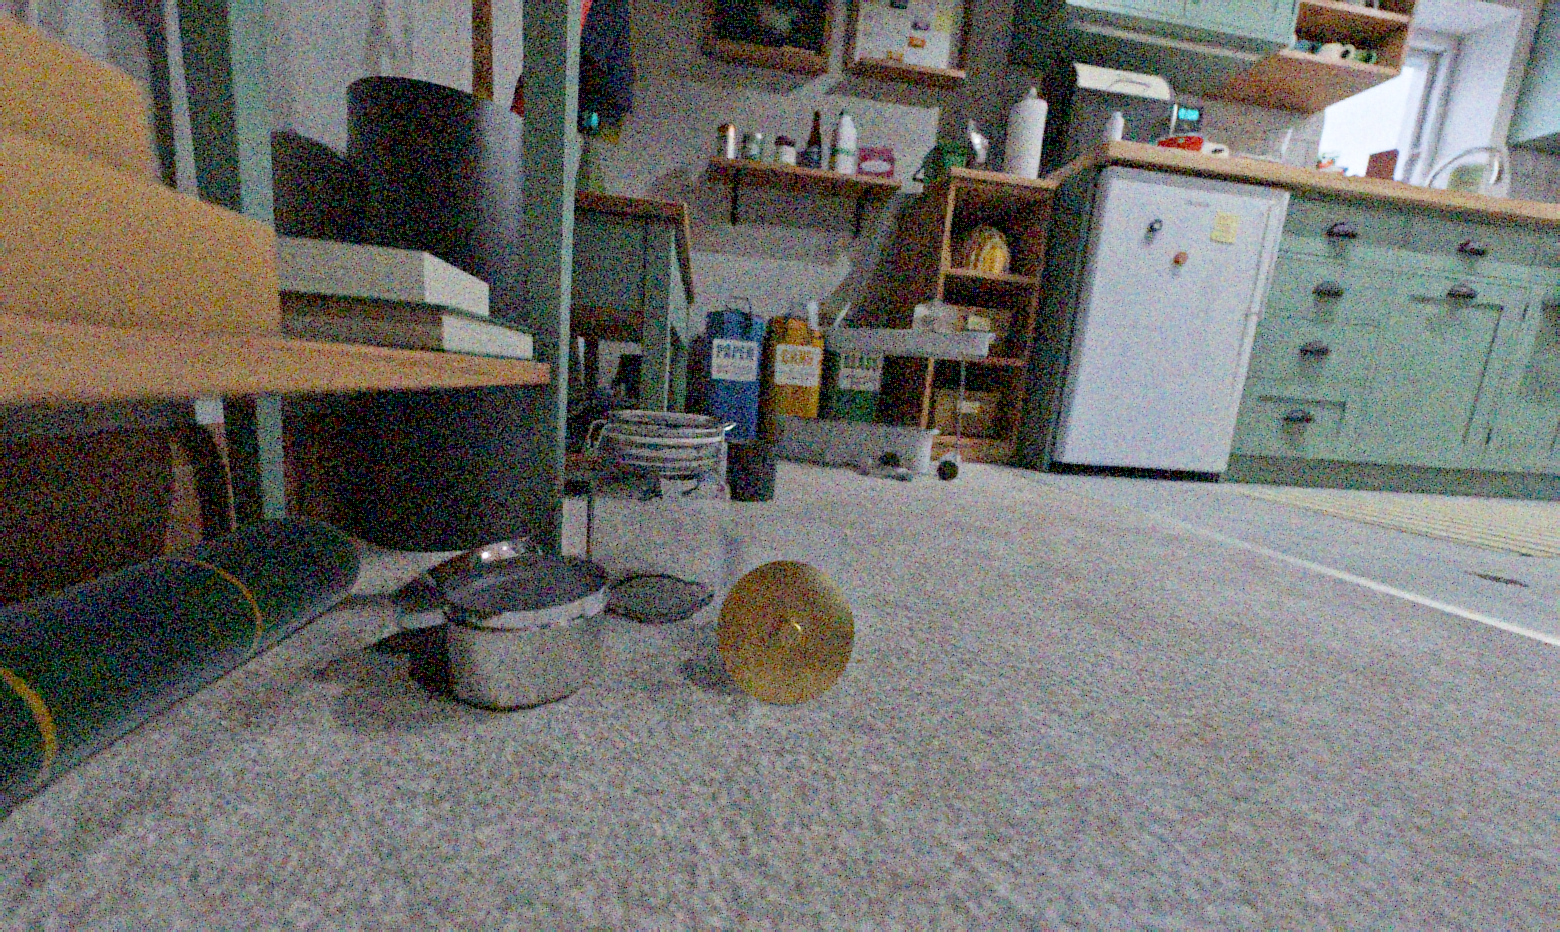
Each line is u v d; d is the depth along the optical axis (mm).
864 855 233
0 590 306
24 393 101
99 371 113
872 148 1831
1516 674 462
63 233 140
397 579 482
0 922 181
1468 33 2241
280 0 498
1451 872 247
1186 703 375
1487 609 630
